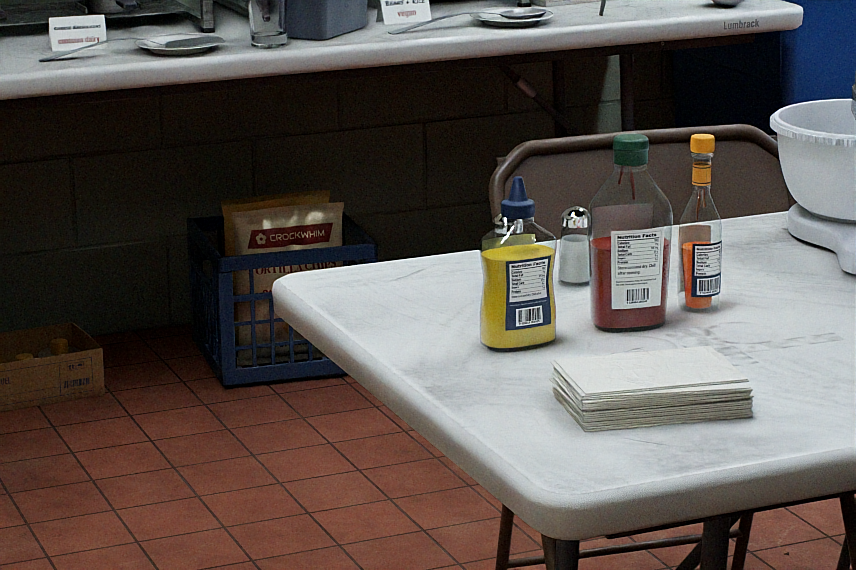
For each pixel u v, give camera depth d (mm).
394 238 4900
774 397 2059
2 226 4535
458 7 4300
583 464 1897
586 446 1939
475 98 4888
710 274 2304
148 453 3995
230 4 4254
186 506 3746
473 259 2534
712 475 1874
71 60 3791
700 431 1973
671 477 1865
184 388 4343
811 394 2067
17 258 4566
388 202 4871
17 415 4201
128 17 4227
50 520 3692
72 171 4564
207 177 4686
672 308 2339
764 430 1974
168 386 4356
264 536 3616
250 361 4437
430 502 3751
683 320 2297
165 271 4705
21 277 4581
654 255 2238
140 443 4045
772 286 2414
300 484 3838
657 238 2234
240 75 3831
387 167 4847
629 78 4375
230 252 4452
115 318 4688
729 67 4736
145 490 3819
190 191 4679
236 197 4724
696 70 4882
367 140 4811
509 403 2051
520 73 4916
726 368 2034
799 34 4505
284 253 4278
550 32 4047
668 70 5065
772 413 2017
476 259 2534
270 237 4352
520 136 4958
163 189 4653
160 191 4652
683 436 1961
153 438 4070
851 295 2378
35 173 4533
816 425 1985
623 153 2214
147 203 4648
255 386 4350
